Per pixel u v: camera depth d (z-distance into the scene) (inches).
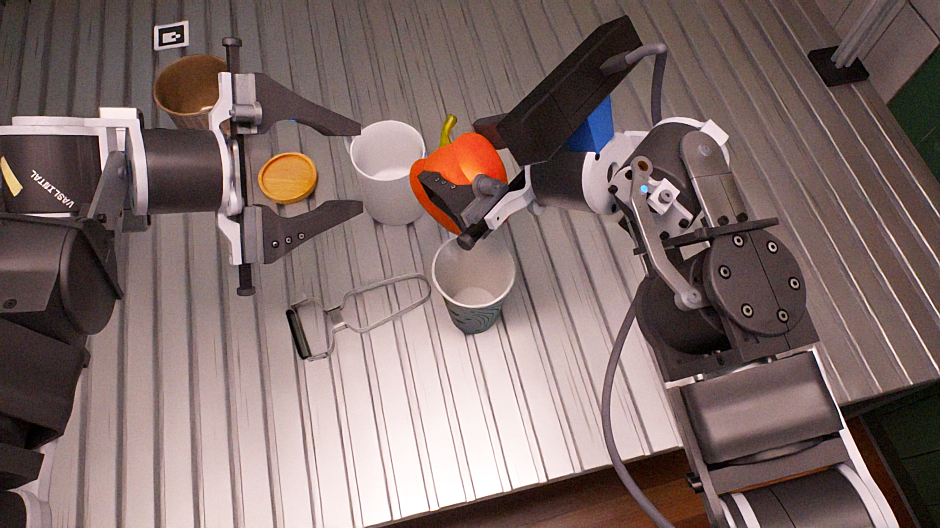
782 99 32.79
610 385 17.10
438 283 23.94
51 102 32.29
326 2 35.77
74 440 24.54
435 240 28.77
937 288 27.88
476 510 50.06
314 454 24.44
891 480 51.33
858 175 30.63
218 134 16.49
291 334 26.67
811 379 12.85
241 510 23.88
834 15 42.77
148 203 15.52
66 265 12.13
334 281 27.78
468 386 25.68
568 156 16.42
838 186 30.32
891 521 12.05
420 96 32.65
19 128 13.76
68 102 32.39
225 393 25.48
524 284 28.31
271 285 27.67
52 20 35.48
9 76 33.08
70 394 11.85
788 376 12.93
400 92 32.76
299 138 31.41
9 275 11.84
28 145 13.82
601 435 24.88
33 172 13.92
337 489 23.82
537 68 34.23
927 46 36.34
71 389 11.93
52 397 11.47
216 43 34.25
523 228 29.10
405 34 34.67
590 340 26.63
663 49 14.00
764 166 30.82
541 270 28.12
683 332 14.48
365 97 32.59
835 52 33.06
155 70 33.83
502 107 32.39
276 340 26.51
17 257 11.99
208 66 29.81
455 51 34.37
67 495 23.61
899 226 29.33
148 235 28.76
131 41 34.92
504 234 29.00
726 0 36.14
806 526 12.40
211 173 15.98
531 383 25.76
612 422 25.06
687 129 15.09
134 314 26.98
